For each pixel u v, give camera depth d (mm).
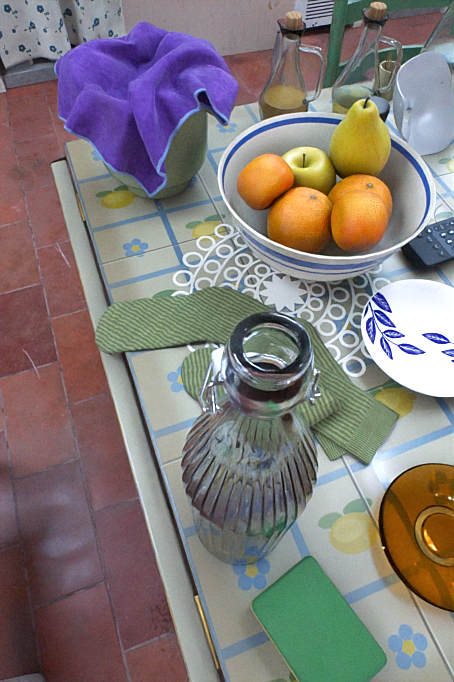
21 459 1206
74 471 1192
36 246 1584
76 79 510
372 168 521
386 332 517
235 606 389
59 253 1569
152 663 982
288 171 491
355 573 403
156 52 561
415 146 684
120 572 1073
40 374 1334
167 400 485
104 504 1151
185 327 524
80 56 524
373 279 572
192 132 553
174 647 998
